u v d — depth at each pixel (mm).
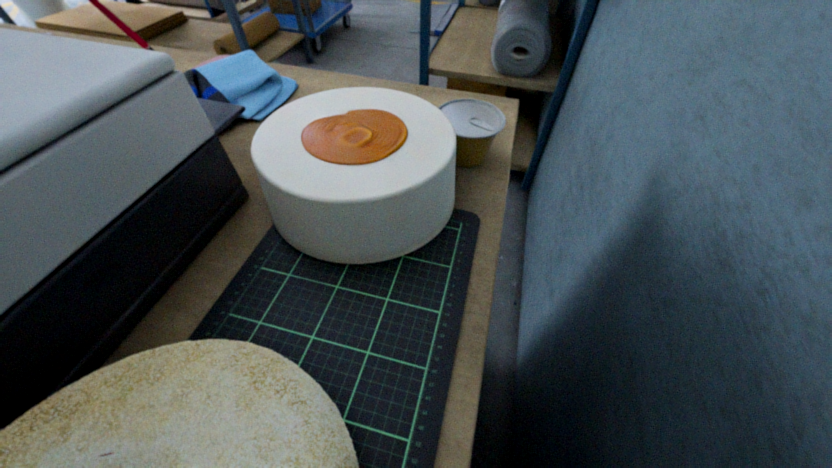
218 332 276
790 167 271
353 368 260
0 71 231
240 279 309
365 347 270
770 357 254
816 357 223
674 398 347
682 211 401
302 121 341
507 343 1181
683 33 488
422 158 305
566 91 1273
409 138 326
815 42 273
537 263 1138
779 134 288
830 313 220
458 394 251
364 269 320
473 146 391
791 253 255
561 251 879
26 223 196
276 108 511
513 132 482
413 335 278
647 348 412
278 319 285
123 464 172
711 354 311
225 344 221
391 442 228
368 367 260
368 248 305
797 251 251
